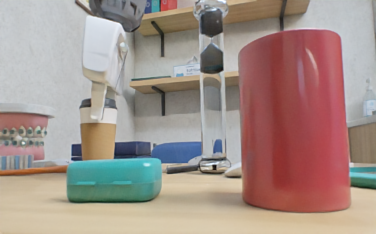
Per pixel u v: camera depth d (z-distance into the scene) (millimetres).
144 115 1989
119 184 215
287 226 141
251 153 192
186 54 1937
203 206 197
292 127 173
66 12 1294
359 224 141
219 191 264
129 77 1942
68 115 1283
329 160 170
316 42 175
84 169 222
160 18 1761
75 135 1328
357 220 148
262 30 1810
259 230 135
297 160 170
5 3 970
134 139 1988
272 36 182
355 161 1549
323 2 1723
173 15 1727
